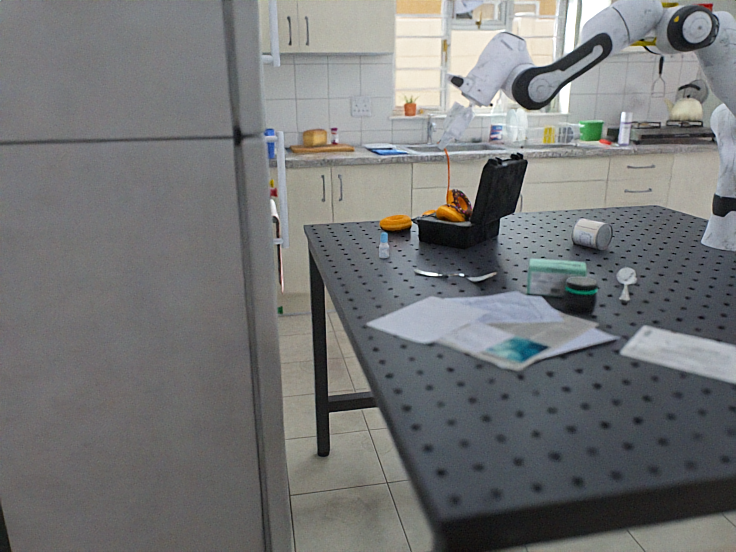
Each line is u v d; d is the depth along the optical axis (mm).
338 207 3309
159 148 1144
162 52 1095
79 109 1098
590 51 1408
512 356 1008
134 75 1098
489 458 743
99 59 1080
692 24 1388
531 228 1882
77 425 1280
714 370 957
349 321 1171
